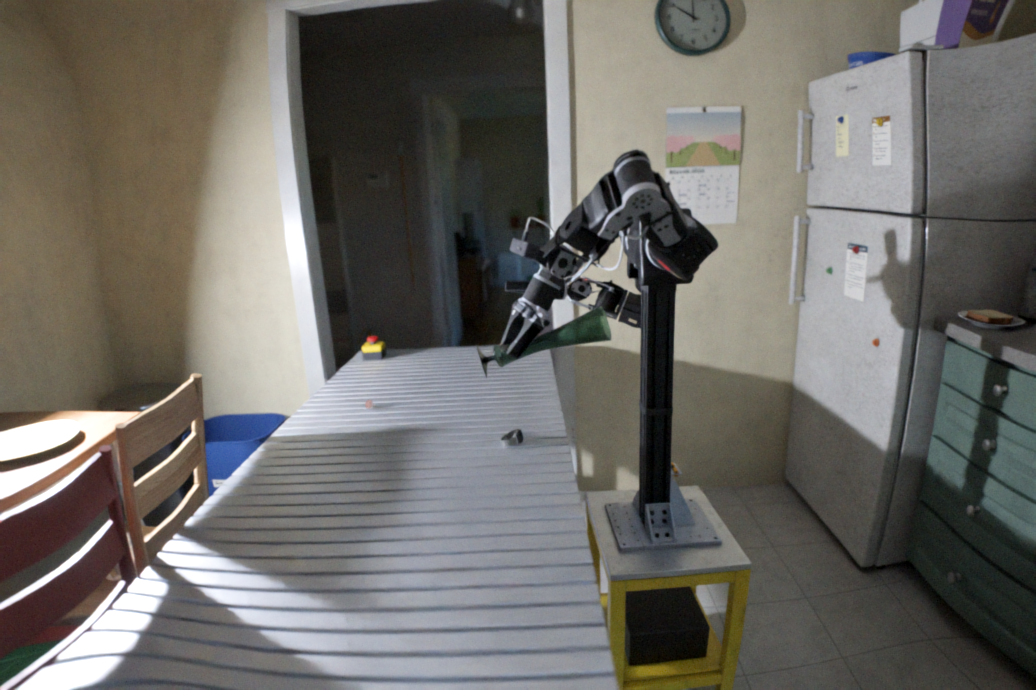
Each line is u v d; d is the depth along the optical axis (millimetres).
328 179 4179
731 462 2485
